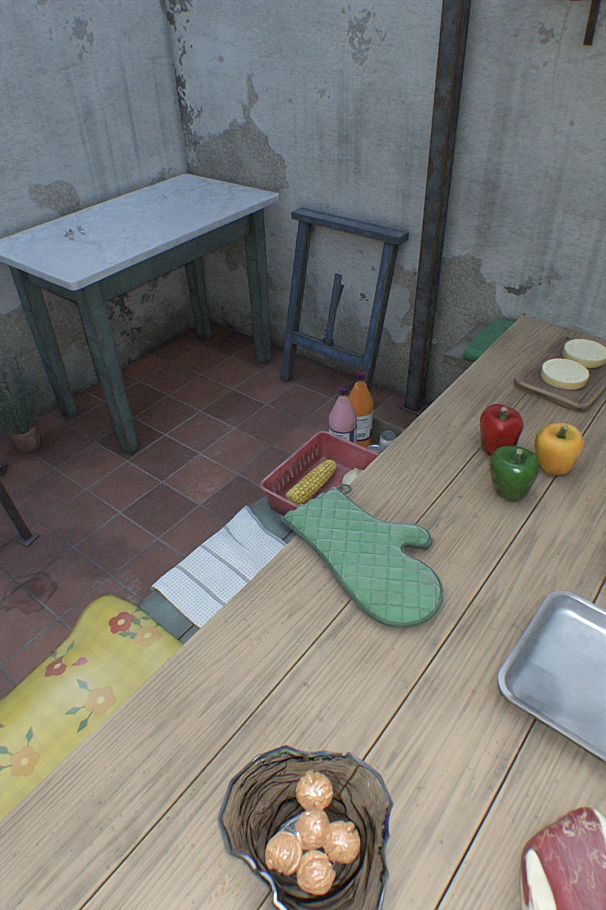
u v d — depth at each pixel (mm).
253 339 3039
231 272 2899
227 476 2269
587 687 804
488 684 817
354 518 1024
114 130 2361
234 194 2420
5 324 2319
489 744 755
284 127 2283
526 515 1053
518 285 2039
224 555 1391
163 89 2459
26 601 1860
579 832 640
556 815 688
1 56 1933
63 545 2032
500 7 1633
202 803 713
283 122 2273
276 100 2241
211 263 2954
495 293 2107
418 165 2034
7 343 2357
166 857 670
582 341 1419
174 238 2077
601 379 1335
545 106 1698
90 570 1947
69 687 1139
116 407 2226
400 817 694
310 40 2030
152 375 2817
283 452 2364
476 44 1722
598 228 1784
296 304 2554
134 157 2480
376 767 739
